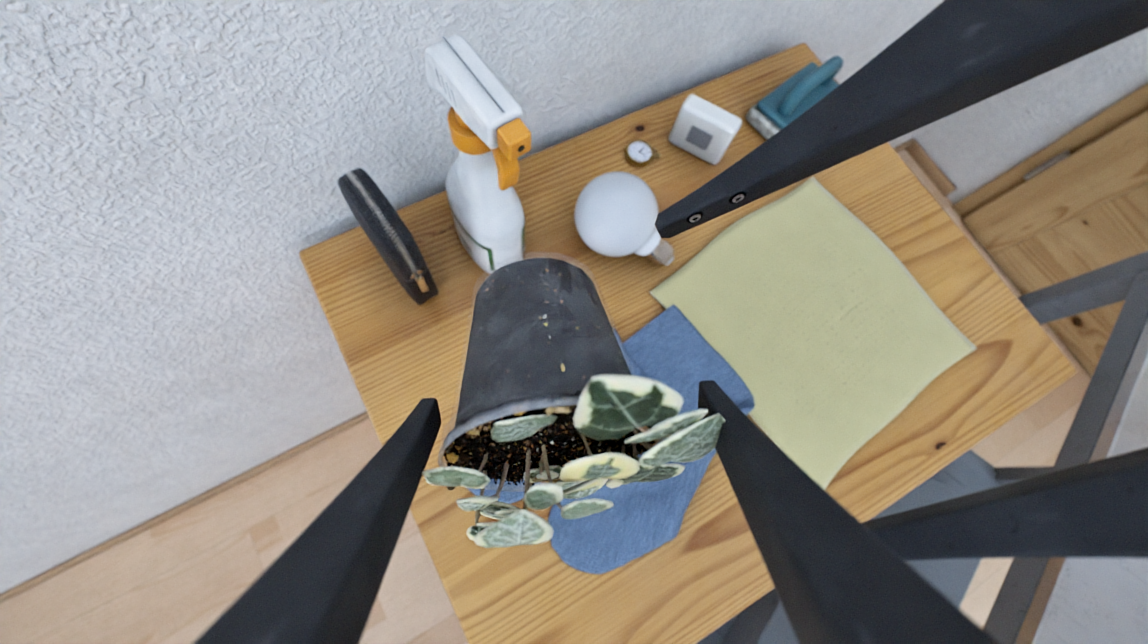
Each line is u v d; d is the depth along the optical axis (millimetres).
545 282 125
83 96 283
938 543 84
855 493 445
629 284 490
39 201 325
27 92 268
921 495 928
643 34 479
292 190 429
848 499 443
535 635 391
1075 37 93
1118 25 94
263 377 728
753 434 96
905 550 85
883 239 530
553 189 516
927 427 469
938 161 1515
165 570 1069
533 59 435
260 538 1102
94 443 648
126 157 328
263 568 1085
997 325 509
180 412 693
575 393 99
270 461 1113
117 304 444
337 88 362
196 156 353
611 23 444
